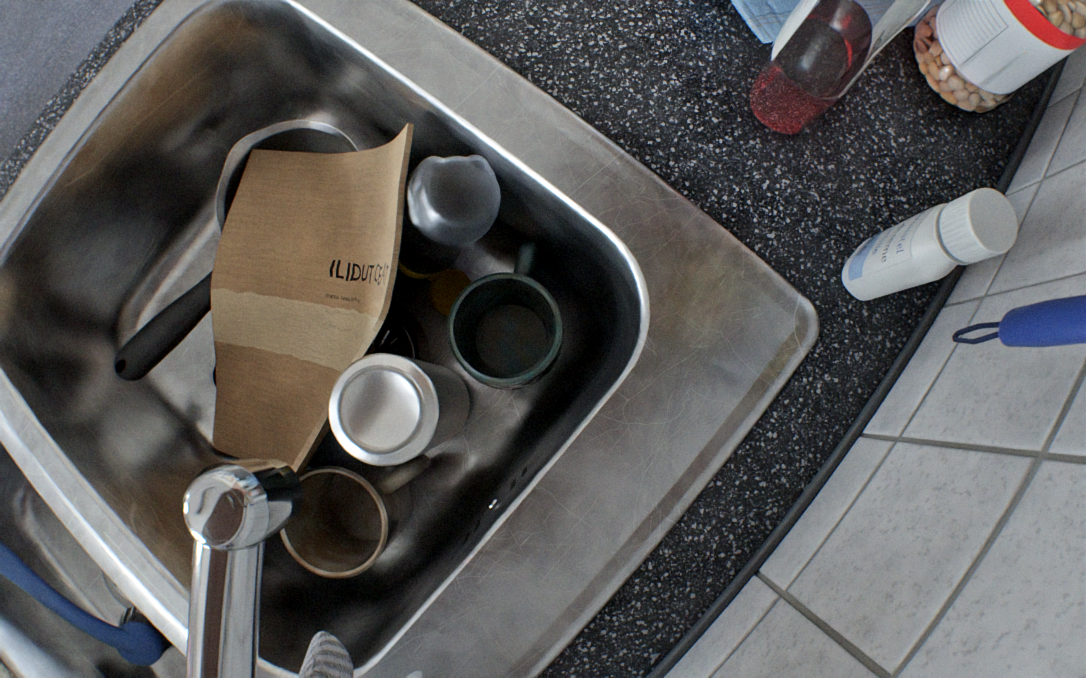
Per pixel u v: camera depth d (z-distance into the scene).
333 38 0.352
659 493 0.313
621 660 0.305
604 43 0.342
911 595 0.189
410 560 0.466
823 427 0.318
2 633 0.320
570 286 0.480
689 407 0.318
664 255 0.327
